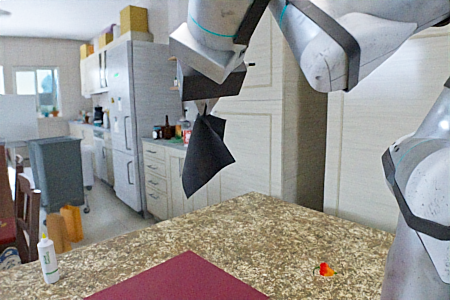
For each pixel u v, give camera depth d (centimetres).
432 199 27.1
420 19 26.2
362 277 71.9
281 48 134.3
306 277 73.7
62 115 585.6
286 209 122.1
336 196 130.7
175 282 72.5
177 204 235.5
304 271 76.5
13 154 527.5
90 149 386.4
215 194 190.8
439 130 35.5
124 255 86.2
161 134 265.2
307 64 29.1
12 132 335.1
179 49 38.1
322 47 26.7
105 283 71.6
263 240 95.1
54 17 420.3
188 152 61.0
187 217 115.4
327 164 132.7
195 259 83.6
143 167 289.2
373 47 26.1
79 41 590.7
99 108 457.4
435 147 31.0
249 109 156.0
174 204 239.8
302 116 151.0
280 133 140.8
